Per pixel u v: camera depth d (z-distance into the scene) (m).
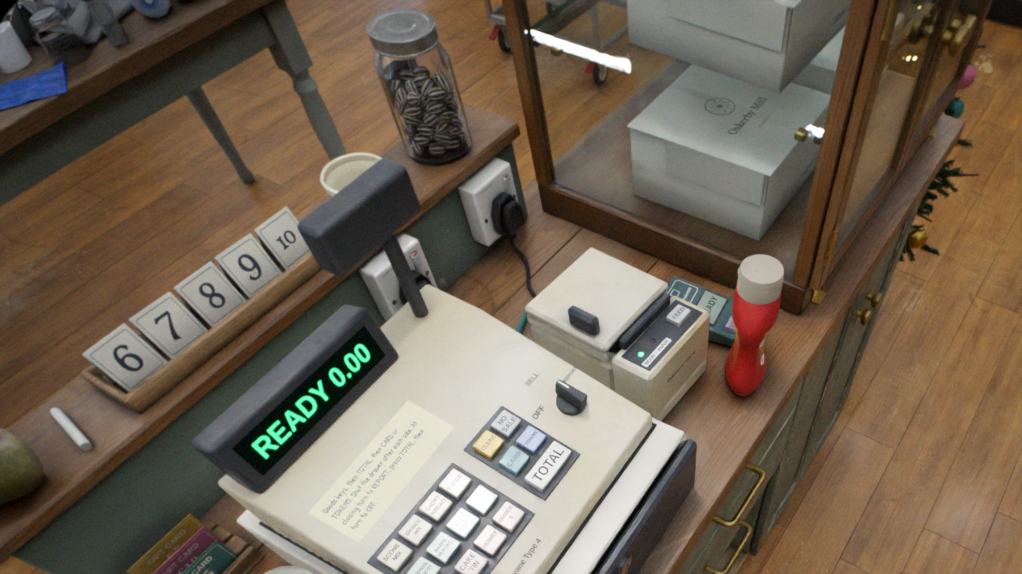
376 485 0.579
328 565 0.610
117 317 2.141
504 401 0.638
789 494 1.704
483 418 0.626
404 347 0.639
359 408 0.604
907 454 1.947
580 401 0.632
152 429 0.642
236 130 2.636
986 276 2.323
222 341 0.677
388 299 0.805
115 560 0.683
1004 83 2.926
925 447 1.961
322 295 0.741
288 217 0.710
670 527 0.757
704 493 0.779
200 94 2.189
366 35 3.000
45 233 2.326
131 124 1.546
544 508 0.609
